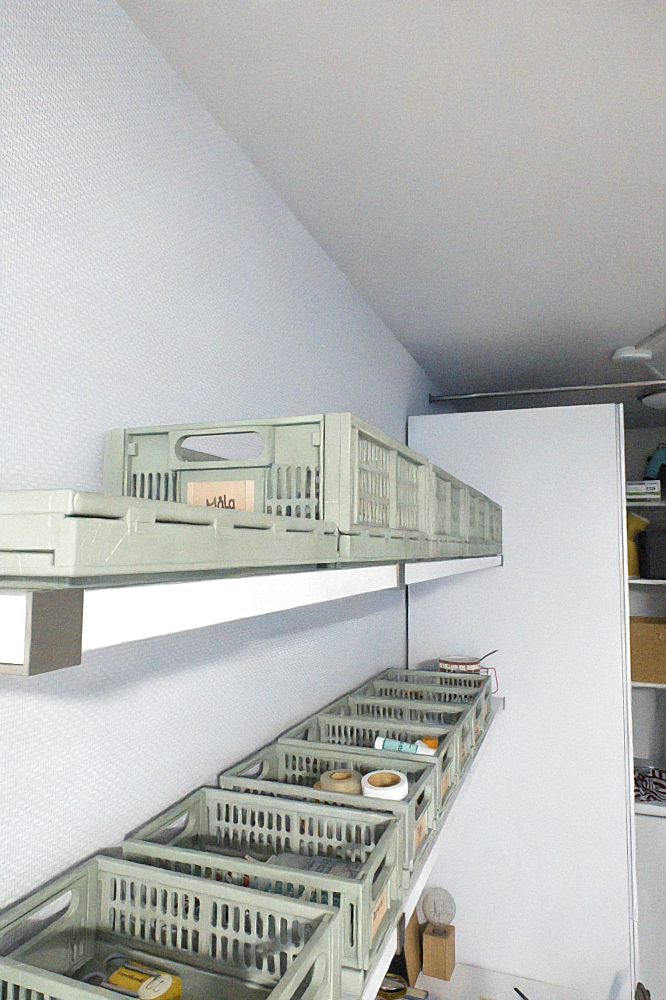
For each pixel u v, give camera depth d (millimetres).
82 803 689
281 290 1196
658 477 3118
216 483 641
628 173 1112
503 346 2066
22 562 267
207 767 923
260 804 814
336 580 562
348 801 823
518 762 1865
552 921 1802
